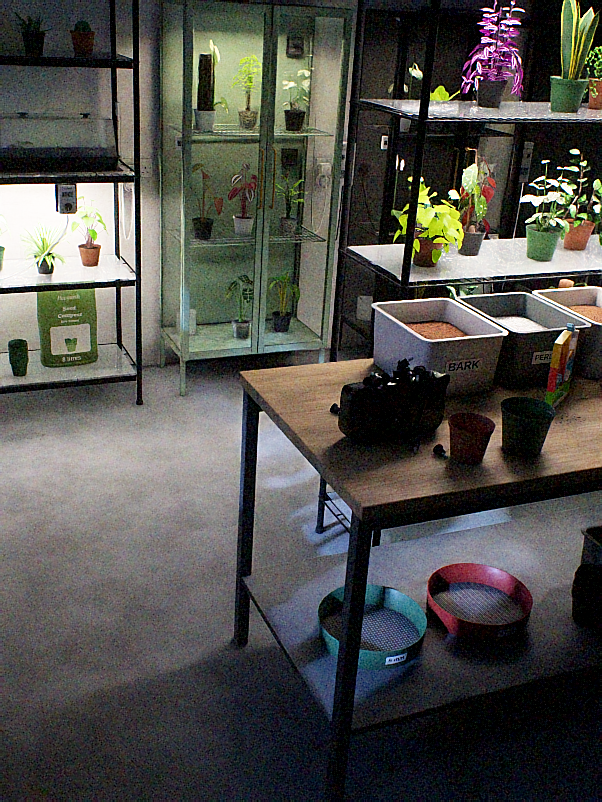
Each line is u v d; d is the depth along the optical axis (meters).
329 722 2.172
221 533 3.361
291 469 3.848
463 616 2.571
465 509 2.011
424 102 2.420
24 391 4.102
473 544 2.927
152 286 4.649
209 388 4.579
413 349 2.361
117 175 3.999
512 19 2.717
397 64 4.233
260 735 2.457
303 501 3.610
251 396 2.405
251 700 2.577
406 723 2.530
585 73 4.513
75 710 2.501
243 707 2.550
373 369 2.551
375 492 1.913
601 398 2.456
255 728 2.480
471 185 2.843
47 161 3.838
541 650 2.461
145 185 4.432
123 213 4.354
